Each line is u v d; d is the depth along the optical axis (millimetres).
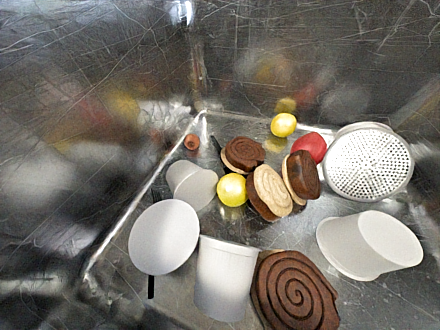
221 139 406
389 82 289
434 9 214
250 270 166
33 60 130
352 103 336
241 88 393
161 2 244
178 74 334
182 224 194
